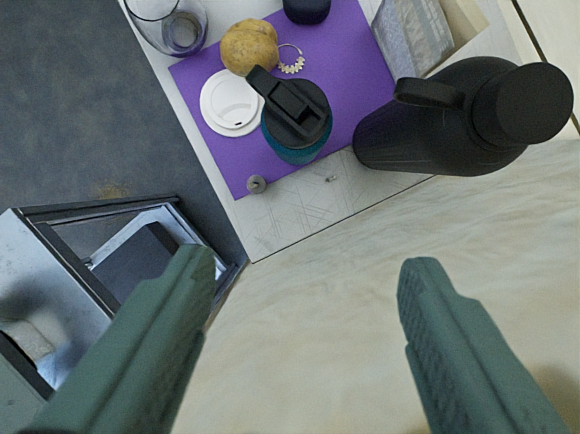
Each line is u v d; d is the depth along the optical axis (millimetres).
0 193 1349
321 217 479
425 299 96
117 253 1115
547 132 173
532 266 311
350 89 460
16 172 1341
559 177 501
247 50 391
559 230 354
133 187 1347
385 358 294
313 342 379
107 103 1317
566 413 169
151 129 1326
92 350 73
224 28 455
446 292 97
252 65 401
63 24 1290
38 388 524
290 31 453
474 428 65
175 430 336
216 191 476
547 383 190
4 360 508
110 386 65
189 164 1339
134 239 1111
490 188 612
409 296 115
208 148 467
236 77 442
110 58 1302
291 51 455
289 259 848
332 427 240
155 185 1347
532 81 169
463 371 74
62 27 1291
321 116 267
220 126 456
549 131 173
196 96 460
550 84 169
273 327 463
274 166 469
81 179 1344
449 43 304
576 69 564
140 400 66
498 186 597
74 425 58
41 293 583
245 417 295
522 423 62
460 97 191
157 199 1157
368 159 404
